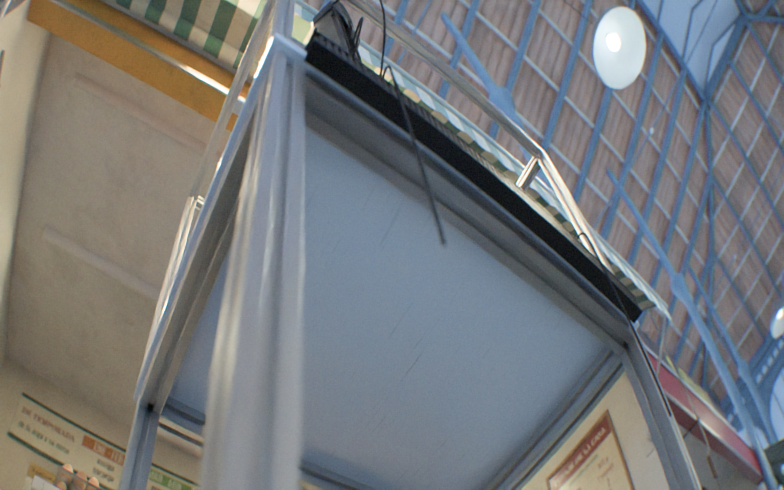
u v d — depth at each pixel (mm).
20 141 2635
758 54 8943
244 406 314
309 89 719
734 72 9448
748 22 8703
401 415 1104
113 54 2178
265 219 450
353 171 835
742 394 11360
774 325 4651
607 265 1126
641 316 10836
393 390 1067
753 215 10312
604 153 9840
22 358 3719
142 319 3497
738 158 10117
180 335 946
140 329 3540
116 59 2190
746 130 9782
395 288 943
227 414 305
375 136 752
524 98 9236
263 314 377
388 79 2260
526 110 9257
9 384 3585
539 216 843
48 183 2989
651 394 854
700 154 10491
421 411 1099
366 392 1069
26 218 3107
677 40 9739
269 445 313
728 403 11752
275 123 577
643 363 899
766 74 8973
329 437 1136
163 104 2775
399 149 761
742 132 9851
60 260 3266
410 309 966
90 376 3779
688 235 10902
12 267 3270
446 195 796
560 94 9178
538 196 2523
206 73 2335
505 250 849
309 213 871
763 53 8854
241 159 770
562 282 876
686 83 9965
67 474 1414
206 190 3033
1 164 2420
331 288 943
